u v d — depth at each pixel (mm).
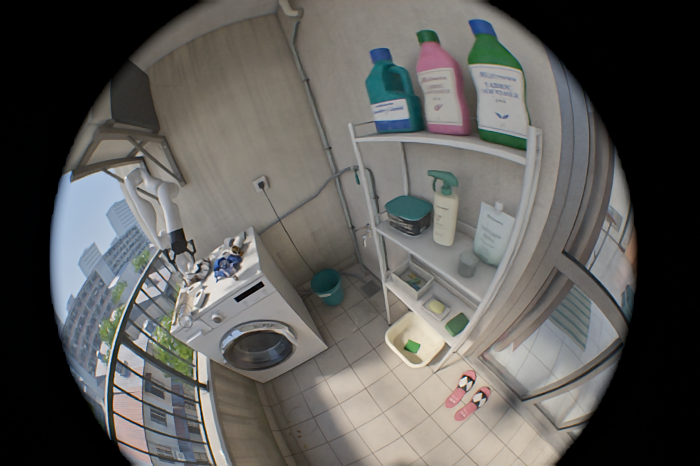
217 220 992
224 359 769
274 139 927
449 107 231
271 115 828
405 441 620
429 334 1052
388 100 327
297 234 1360
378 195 911
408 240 584
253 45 448
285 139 960
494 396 604
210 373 660
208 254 1055
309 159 1111
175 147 606
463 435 516
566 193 156
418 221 542
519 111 117
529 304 382
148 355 359
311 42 445
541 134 140
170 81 306
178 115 503
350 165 974
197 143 682
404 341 1106
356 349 1164
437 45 139
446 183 399
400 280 813
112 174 233
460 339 499
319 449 674
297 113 895
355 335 1247
